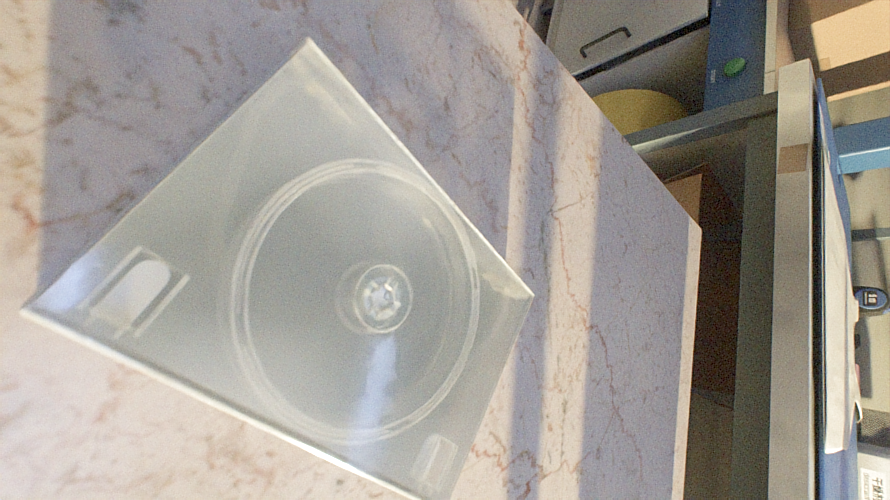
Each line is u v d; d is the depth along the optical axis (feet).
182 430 0.489
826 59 3.227
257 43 0.565
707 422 4.088
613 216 1.261
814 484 1.664
